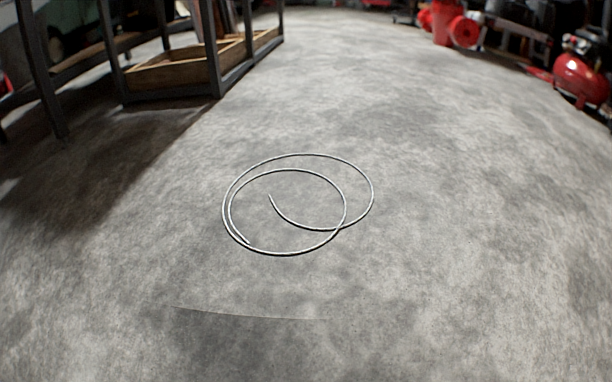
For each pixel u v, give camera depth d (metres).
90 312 0.244
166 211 0.385
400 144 0.515
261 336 0.245
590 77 0.702
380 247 0.331
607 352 0.149
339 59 1.029
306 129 0.563
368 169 0.454
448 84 0.834
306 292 0.287
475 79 0.927
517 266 0.287
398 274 0.299
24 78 0.579
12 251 0.294
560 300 0.233
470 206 0.379
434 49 1.357
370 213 0.376
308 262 0.318
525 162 0.472
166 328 0.246
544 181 0.422
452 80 0.877
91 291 0.268
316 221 0.368
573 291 0.236
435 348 0.225
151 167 0.478
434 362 0.214
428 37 1.760
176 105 0.716
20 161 0.562
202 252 0.328
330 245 0.336
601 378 0.128
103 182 0.447
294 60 1.023
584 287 0.235
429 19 1.534
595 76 0.683
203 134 0.565
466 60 1.213
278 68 0.936
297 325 0.257
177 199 0.406
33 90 0.454
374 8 4.996
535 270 0.276
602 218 0.327
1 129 0.607
